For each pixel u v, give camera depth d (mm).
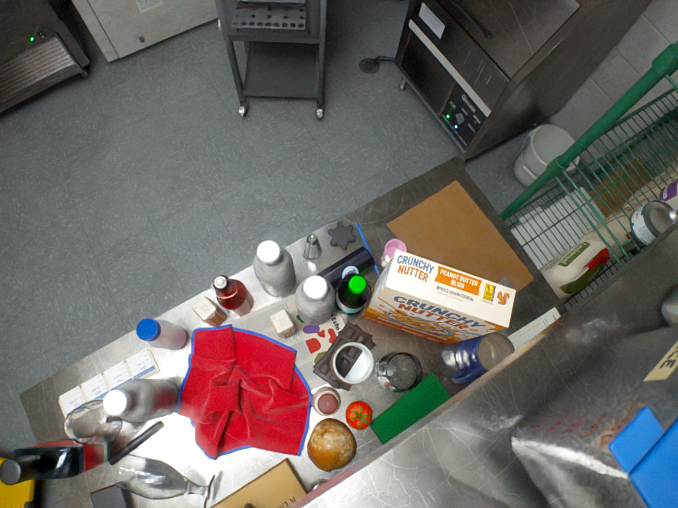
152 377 812
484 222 973
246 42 2208
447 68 1677
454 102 1758
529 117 1838
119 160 1923
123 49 2028
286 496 730
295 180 1953
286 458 774
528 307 917
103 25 1843
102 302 1704
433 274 605
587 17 1176
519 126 1881
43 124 1961
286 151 2000
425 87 1906
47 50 1736
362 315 880
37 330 1642
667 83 1491
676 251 453
